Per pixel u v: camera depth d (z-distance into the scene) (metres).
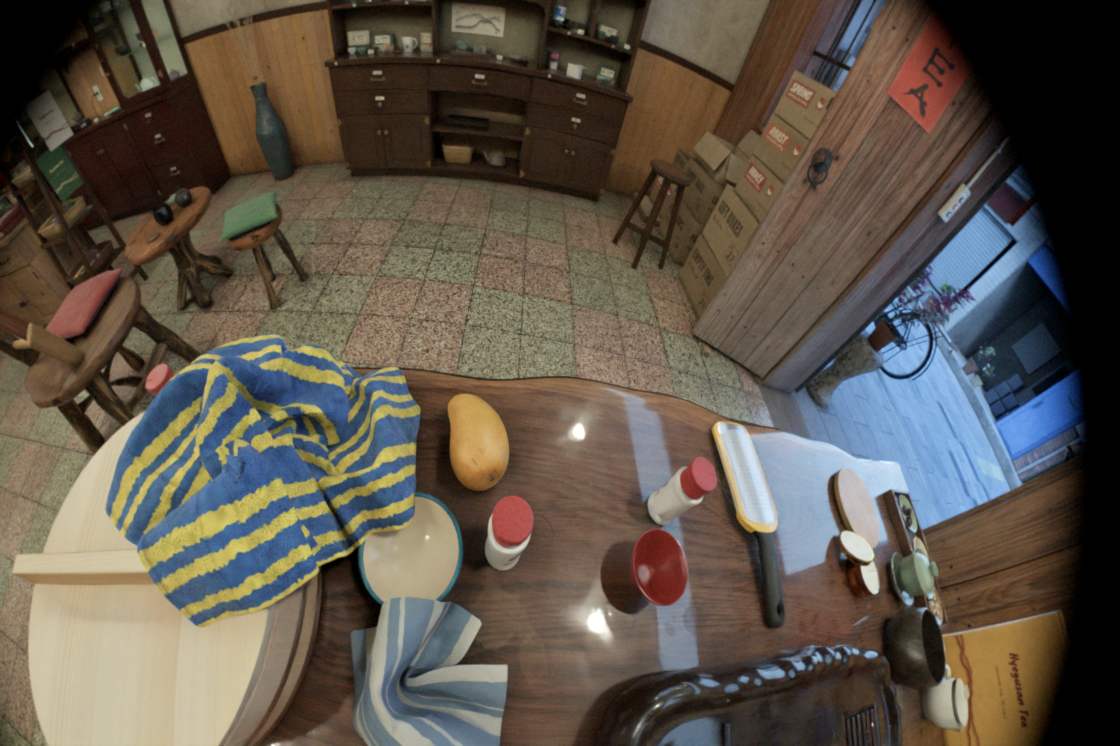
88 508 0.187
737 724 0.263
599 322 1.670
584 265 1.883
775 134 1.065
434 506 0.325
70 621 0.149
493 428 0.339
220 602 0.174
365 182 2.058
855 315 1.170
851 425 1.813
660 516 0.376
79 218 0.887
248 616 0.191
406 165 2.038
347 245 1.696
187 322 1.336
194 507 0.160
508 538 0.257
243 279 1.504
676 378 1.596
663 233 2.252
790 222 1.051
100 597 0.164
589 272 1.858
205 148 1.673
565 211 2.169
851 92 0.588
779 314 1.381
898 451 1.866
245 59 1.371
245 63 1.393
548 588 0.342
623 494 0.399
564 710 0.295
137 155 1.392
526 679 0.303
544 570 0.349
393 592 0.296
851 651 0.293
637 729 0.245
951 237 0.693
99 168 1.312
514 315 1.592
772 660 0.304
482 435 0.330
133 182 1.537
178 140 1.450
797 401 1.755
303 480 0.253
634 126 2.021
